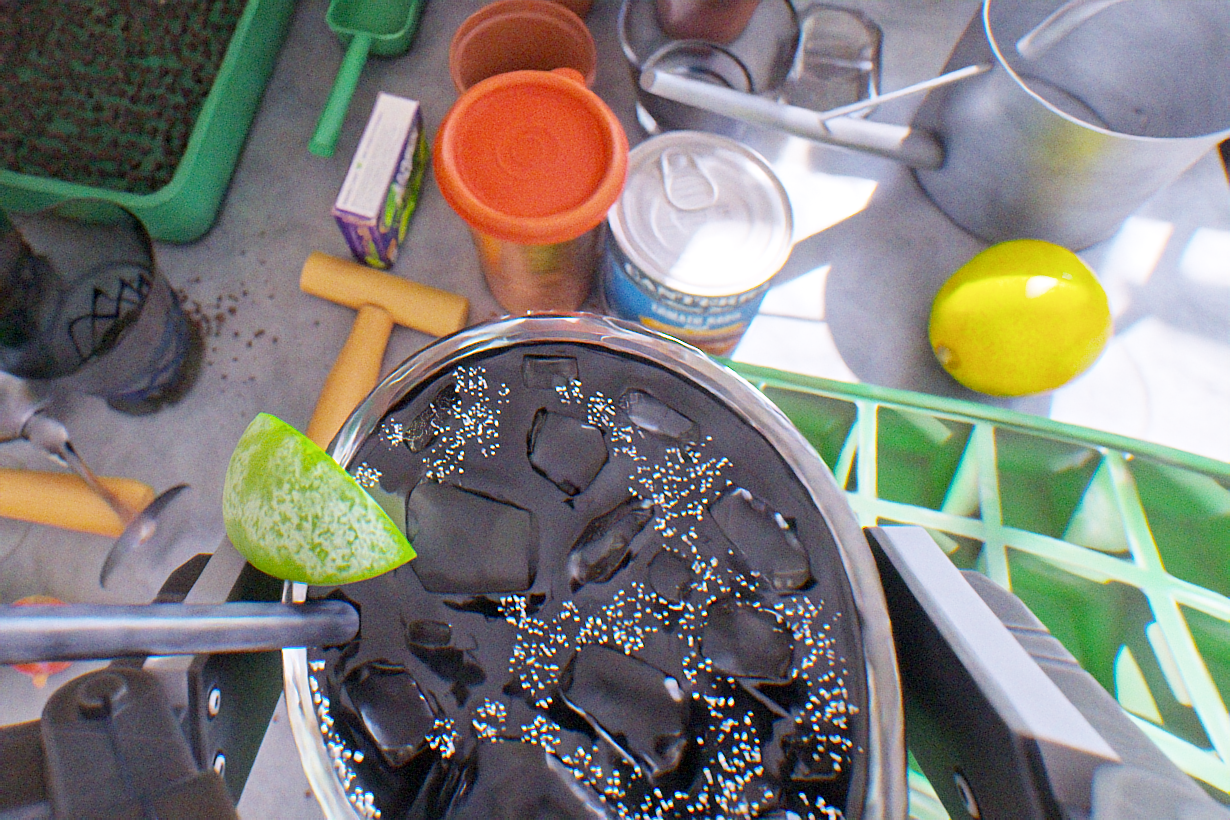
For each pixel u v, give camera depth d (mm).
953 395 499
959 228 550
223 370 576
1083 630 433
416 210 615
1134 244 527
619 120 629
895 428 473
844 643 104
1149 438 474
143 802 75
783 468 114
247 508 117
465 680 110
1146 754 92
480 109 476
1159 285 513
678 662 107
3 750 95
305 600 116
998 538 418
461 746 107
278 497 114
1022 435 444
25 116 700
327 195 633
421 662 112
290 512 112
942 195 551
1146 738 93
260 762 457
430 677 111
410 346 565
